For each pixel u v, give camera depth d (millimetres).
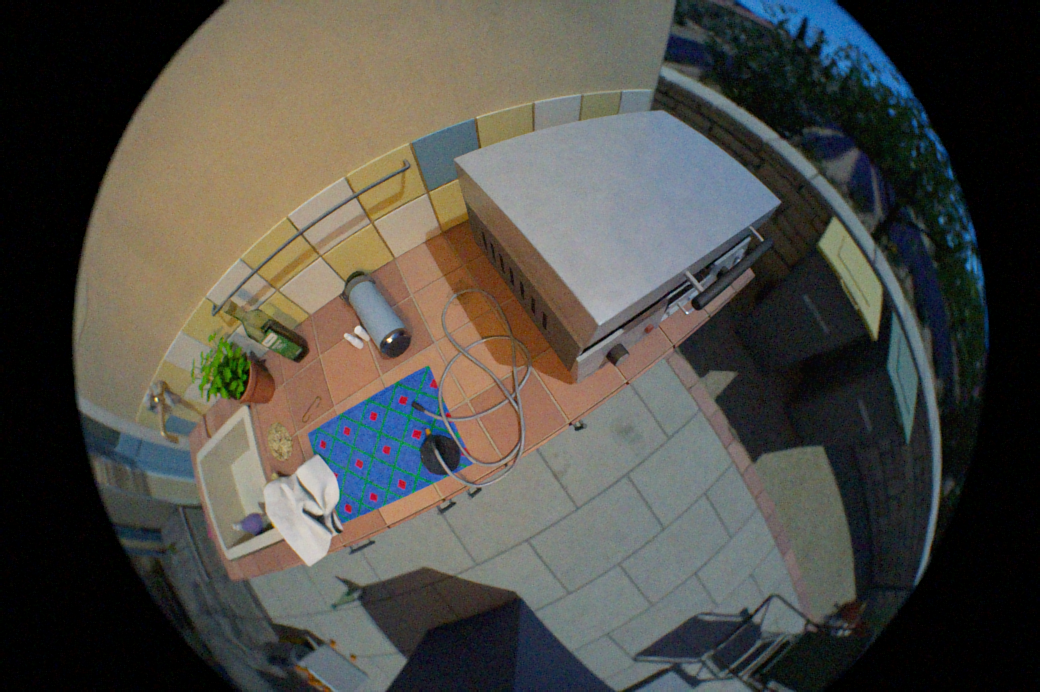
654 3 299
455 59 351
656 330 642
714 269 585
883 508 686
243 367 482
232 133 189
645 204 420
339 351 629
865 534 802
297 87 221
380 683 674
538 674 518
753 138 1102
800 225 1169
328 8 117
